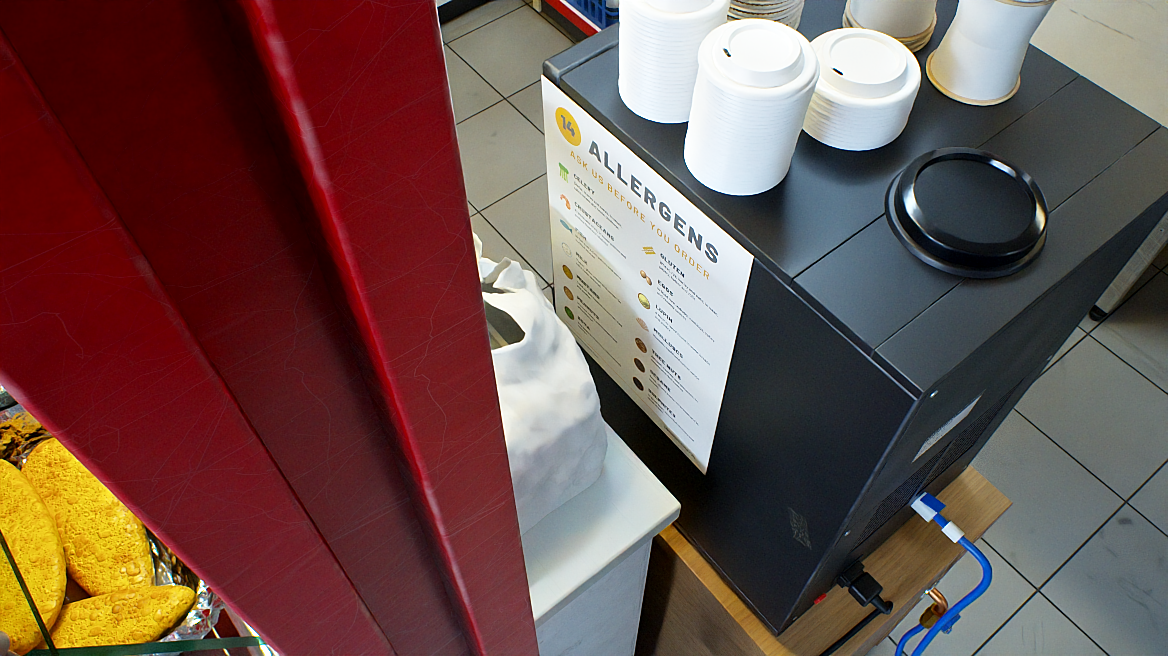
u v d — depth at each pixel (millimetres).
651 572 1363
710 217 738
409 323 234
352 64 168
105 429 190
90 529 683
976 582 1845
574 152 867
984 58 764
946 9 866
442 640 490
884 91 731
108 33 160
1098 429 2035
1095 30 1759
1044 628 1794
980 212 704
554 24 2803
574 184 904
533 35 2775
